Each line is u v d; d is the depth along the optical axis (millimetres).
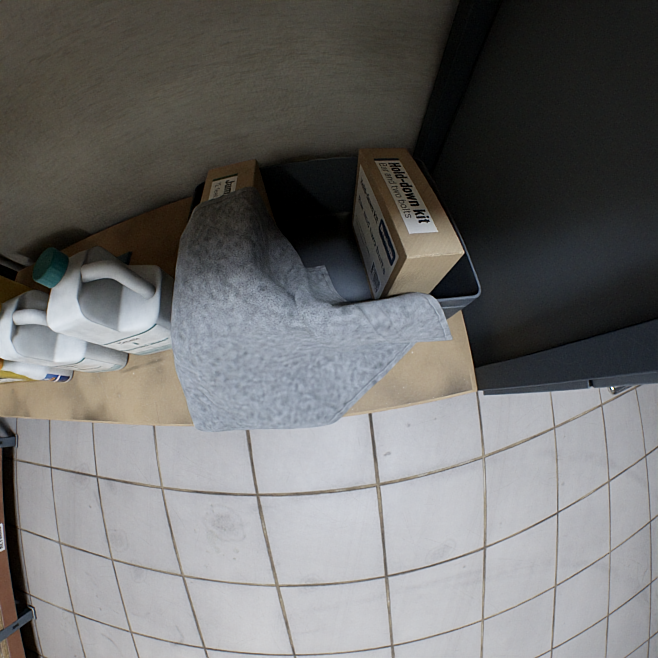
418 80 304
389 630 390
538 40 122
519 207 260
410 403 385
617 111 94
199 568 442
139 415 378
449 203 450
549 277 237
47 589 360
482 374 371
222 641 373
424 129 380
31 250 468
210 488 508
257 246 245
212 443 538
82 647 312
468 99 269
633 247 121
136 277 258
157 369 400
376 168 266
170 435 540
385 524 486
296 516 495
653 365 97
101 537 442
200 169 463
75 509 459
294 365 367
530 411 544
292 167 338
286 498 507
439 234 240
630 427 503
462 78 246
